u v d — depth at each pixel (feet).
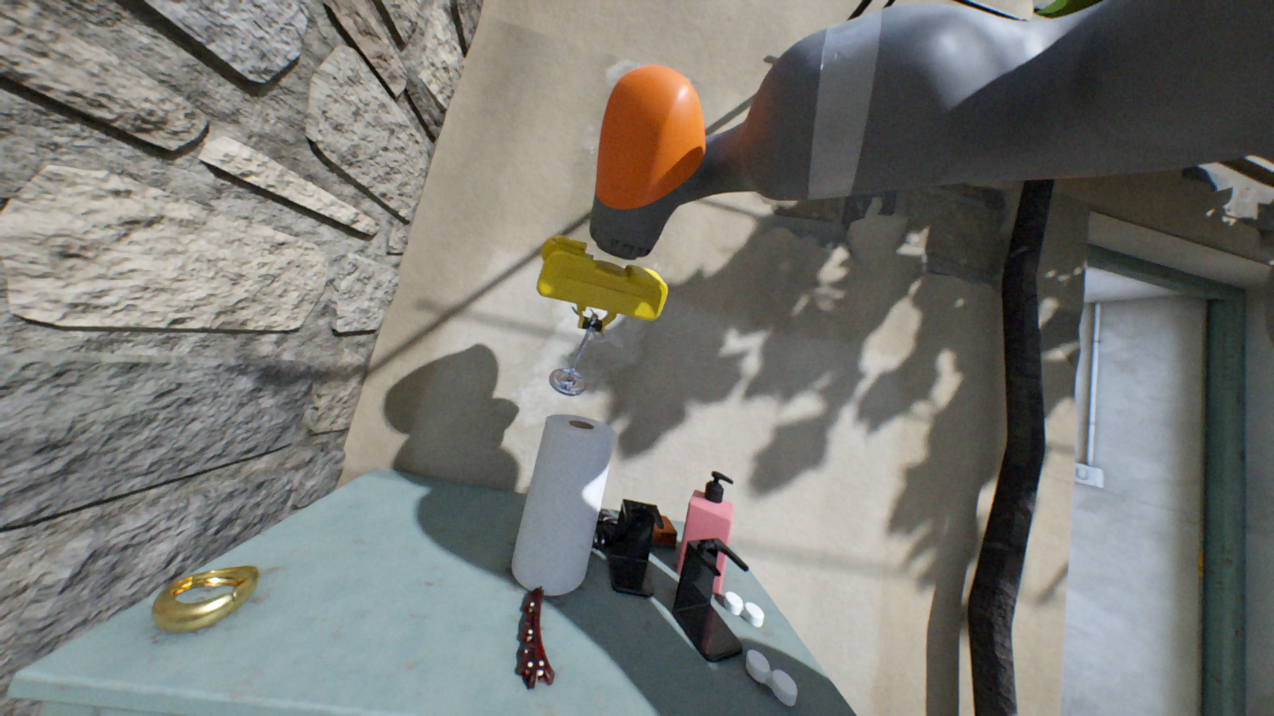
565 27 2.621
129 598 1.175
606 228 1.231
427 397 2.265
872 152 0.748
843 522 2.527
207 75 1.080
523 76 2.553
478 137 2.469
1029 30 0.689
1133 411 4.323
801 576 2.452
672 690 1.104
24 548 0.927
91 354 0.966
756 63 2.763
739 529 2.430
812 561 2.472
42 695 0.789
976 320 2.825
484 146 2.469
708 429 2.471
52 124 0.815
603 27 2.652
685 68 2.714
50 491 0.933
